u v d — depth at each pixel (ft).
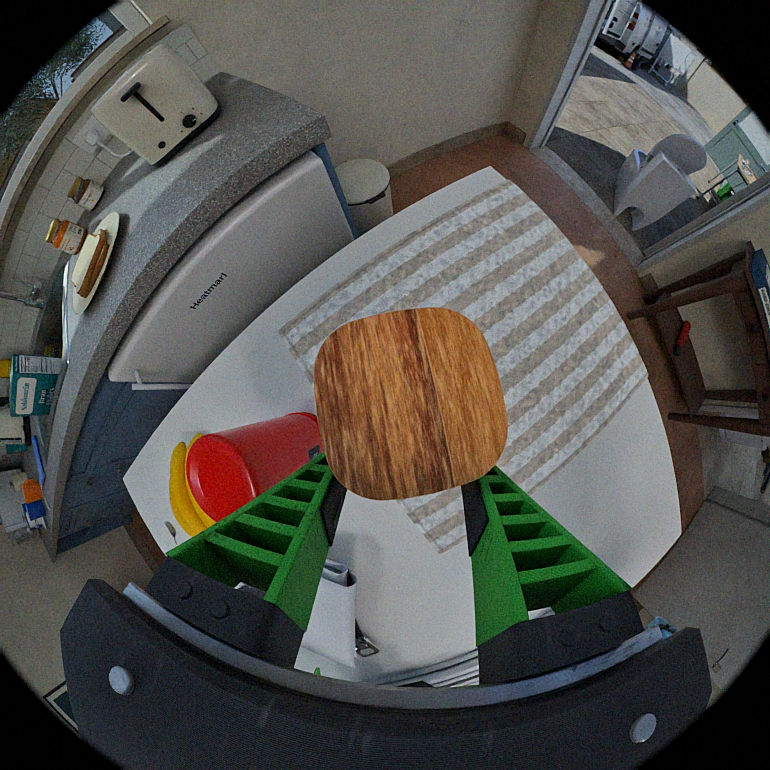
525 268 0.956
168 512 1.209
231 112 0.710
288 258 1.403
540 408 0.950
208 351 1.649
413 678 0.950
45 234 0.707
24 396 0.722
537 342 0.953
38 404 0.905
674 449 2.871
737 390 1.405
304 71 1.219
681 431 2.845
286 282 1.612
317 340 1.063
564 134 3.110
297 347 1.074
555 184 3.224
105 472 1.843
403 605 1.025
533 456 0.952
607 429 0.913
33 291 0.815
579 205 3.170
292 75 1.213
